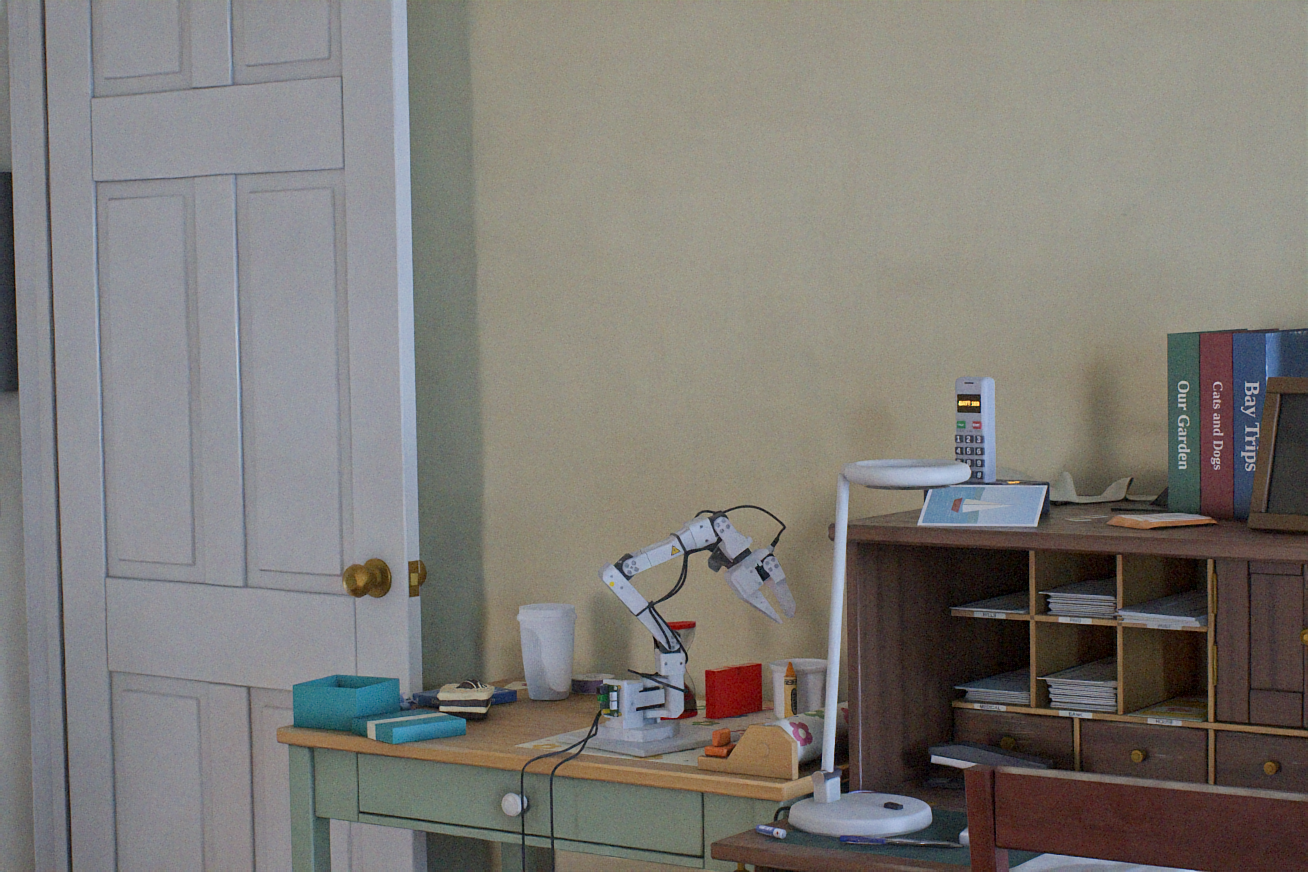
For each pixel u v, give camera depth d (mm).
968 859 2935
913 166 3787
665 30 4017
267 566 4272
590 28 4096
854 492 3875
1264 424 3085
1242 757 3258
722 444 4002
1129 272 3606
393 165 4054
